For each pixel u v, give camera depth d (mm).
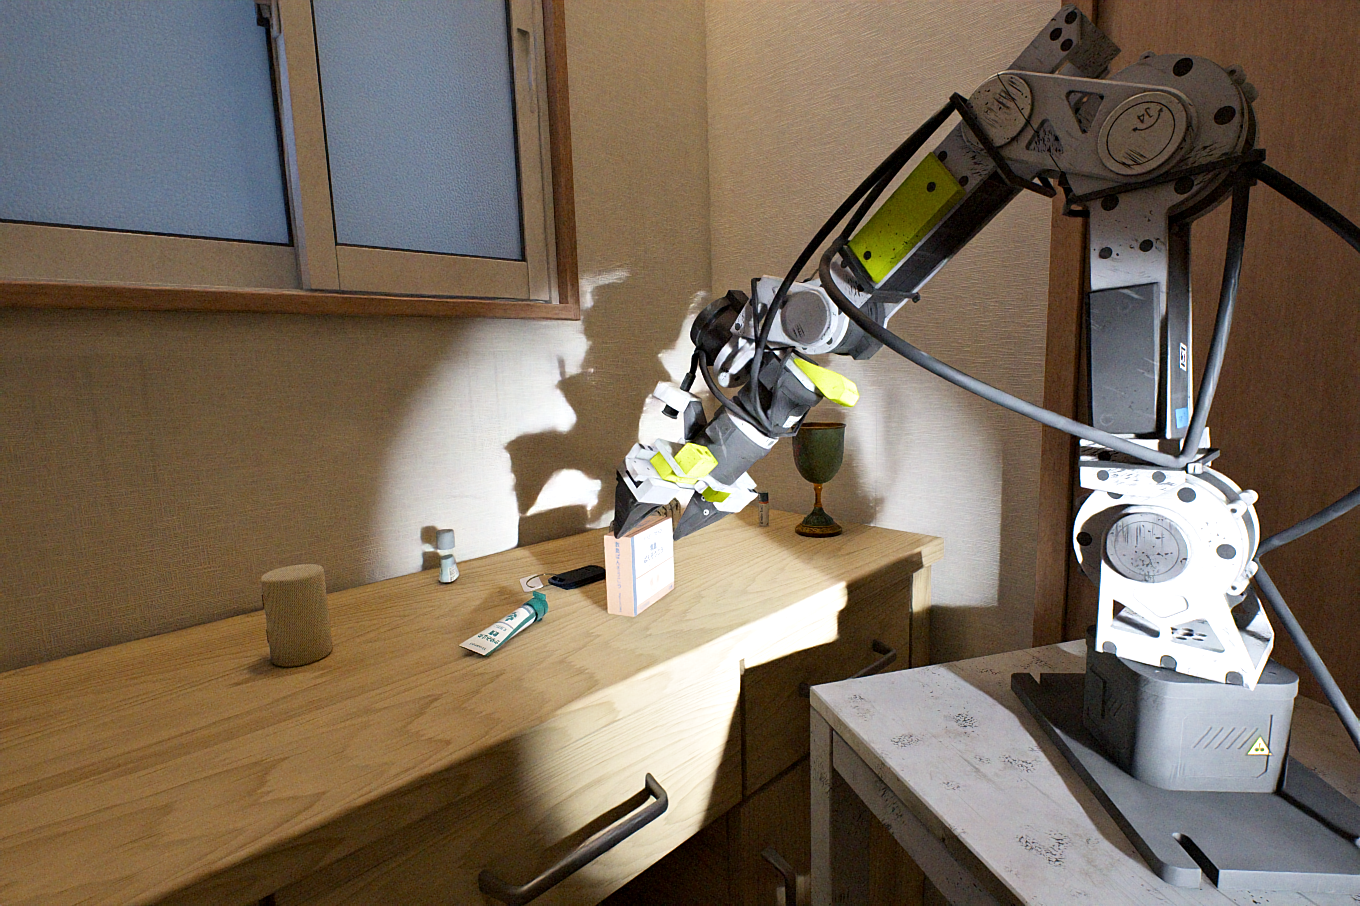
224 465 681
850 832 536
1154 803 379
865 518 997
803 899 758
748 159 1065
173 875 334
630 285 1027
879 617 828
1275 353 623
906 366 923
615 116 983
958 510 897
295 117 715
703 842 707
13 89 600
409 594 739
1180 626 430
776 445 1096
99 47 637
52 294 568
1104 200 394
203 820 375
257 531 706
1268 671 391
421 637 620
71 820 378
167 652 603
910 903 962
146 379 633
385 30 780
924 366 336
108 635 628
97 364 608
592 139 958
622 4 975
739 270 1105
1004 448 846
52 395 589
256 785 405
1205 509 378
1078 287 718
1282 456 628
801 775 734
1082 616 766
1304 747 445
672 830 597
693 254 1115
